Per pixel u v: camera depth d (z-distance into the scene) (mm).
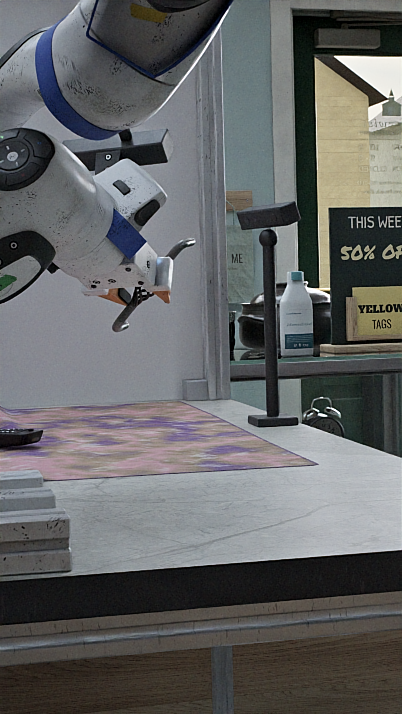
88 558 948
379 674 2529
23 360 2169
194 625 933
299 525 1053
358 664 2516
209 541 998
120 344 2206
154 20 1013
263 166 4361
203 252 2201
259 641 937
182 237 2220
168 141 1324
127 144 1321
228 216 4340
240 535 1018
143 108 1071
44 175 1114
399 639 2535
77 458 1498
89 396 2198
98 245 1215
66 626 904
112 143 1331
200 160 2204
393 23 4521
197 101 2199
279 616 947
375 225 2593
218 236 2194
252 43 4328
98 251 1222
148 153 1317
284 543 983
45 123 2155
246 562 922
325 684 2501
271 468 1380
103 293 1362
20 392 2171
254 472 1354
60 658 904
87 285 1342
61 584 891
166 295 1374
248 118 4339
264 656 2466
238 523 1069
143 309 2211
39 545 905
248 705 2463
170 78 1056
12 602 884
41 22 2145
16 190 1110
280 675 2476
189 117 2211
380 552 945
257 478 1312
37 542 905
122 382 2210
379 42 4548
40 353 2175
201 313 2235
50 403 2184
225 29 4301
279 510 1125
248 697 2462
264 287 1790
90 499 1211
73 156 1156
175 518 1100
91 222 1193
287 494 1208
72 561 939
